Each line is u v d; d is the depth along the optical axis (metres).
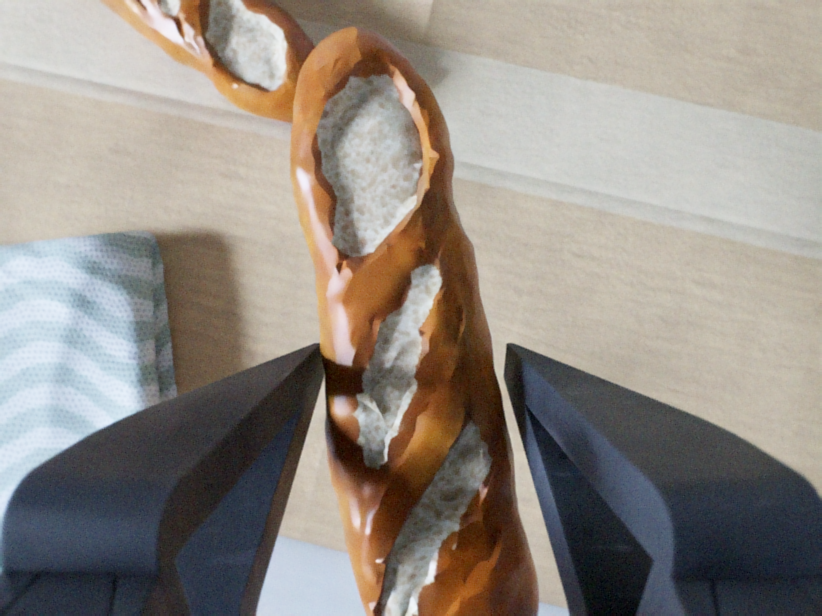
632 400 0.101
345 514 0.131
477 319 0.132
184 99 0.229
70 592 0.068
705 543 0.068
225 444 0.088
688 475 0.074
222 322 0.222
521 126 0.224
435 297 0.126
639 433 0.088
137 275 0.210
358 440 0.127
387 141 0.131
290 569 0.218
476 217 0.222
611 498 0.085
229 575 0.102
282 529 0.215
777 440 0.212
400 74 0.130
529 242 0.221
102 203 0.227
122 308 0.208
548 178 0.222
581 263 0.219
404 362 0.127
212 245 0.224
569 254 0.220
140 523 0.069
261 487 0.114
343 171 0.131
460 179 0.223
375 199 0.131
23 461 0.213
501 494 0.127
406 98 0.132
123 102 0.230
